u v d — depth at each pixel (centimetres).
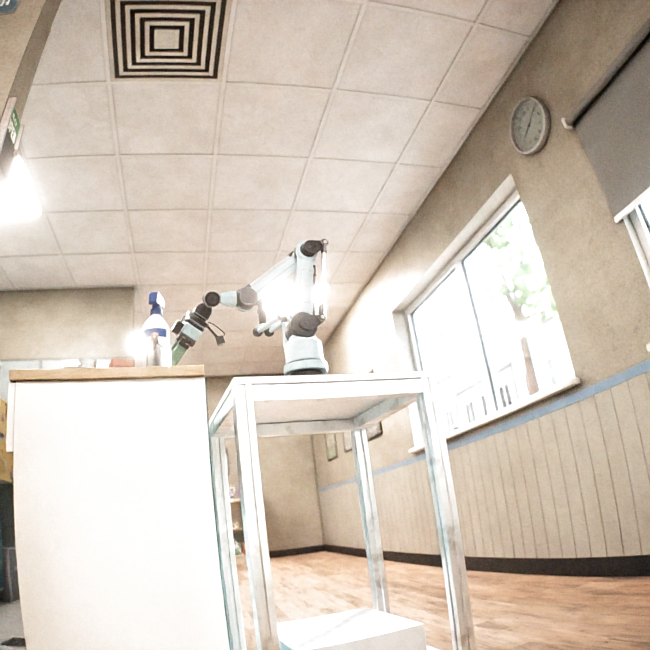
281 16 217.1
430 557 374.2
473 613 193.8
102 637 82.4
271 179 338.2
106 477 95.6
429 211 374.0
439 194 357.4
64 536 88.8
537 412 255.4
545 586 211.8
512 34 234.2
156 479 97.9
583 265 220.7
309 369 138.1
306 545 681.3
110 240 378.8
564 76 218.7
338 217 392.6
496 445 293.0
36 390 98.7
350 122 294.3
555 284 241.5
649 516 174.7
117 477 96.2
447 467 116.2
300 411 143.9
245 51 234.8
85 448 96.8
